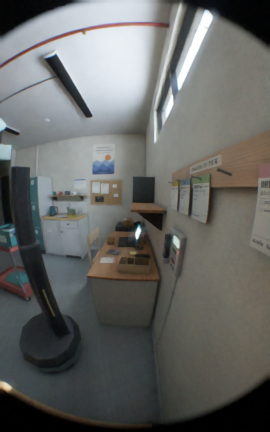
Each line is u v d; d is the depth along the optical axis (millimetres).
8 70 459
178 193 635
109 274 942
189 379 204
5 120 1212
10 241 1026
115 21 296
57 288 1505
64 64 637
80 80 905
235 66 120
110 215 2740
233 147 203
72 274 1893
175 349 399
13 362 378
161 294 848
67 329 713
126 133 2412
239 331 141
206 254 346
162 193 1016
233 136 210
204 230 372
